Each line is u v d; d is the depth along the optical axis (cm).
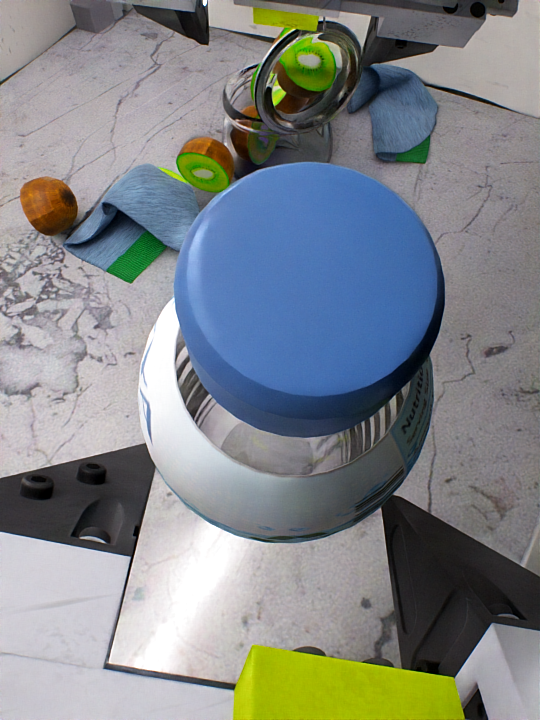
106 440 48.8
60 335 54.7
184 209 59.0
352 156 65.6
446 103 69.7
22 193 57.5
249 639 40.3
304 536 12.0
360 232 7.5
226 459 10.2
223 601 41.7
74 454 48.3
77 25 82.5
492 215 59.8
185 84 74.4
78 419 50.0
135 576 42.9
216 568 42.9
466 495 44.8
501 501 44.4
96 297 56.9
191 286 7.2
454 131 66.9
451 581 12.6
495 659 10.5
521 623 11.4
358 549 43.1
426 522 15.7
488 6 27.3
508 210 60.1
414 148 65.4
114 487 13.0
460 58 67.9
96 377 52.1
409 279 7.3
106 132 70.2
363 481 10.8
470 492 44.9
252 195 7.6
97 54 79.2
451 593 12.6
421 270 7.4
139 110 72.1
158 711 7.9
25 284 58.2
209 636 40.5
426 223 59.7
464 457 46.4
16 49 76.8
